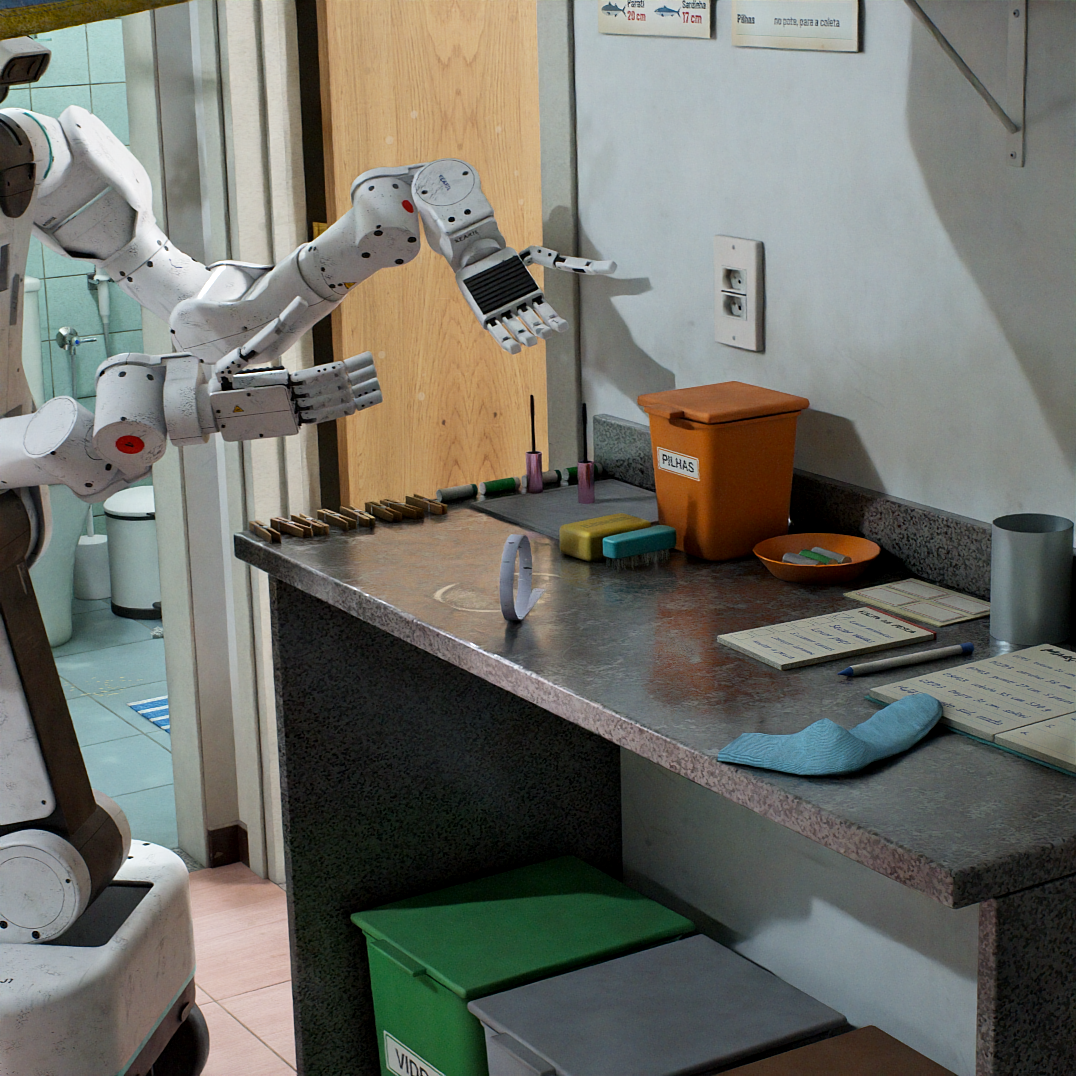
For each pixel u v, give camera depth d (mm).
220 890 3975
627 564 2470
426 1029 2688
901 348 2401
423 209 2819
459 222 2793
